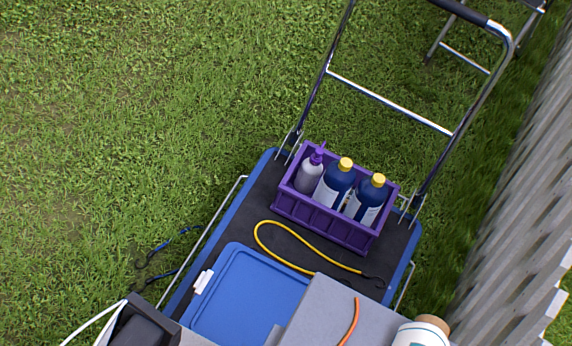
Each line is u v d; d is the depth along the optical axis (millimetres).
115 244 2887
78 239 2881
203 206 3038
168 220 2974
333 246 2845
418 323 1568
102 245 2875
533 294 1974
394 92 3544
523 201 2647
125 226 2923
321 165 2853
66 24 3339
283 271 2515
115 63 3300
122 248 2889
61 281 2789
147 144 3129
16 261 2785
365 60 3587
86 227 2895
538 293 1966
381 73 3584
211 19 3539
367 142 3372
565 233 1994
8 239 2827
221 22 3543
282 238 2819
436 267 3106
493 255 2656
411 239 2930
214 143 3198
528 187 2675
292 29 3598
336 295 1625
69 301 2751
